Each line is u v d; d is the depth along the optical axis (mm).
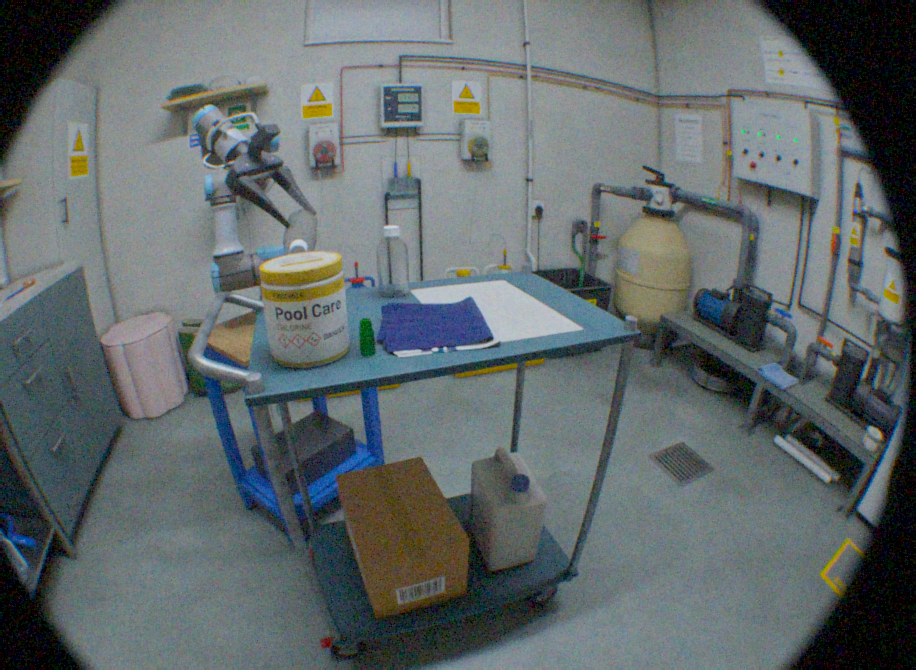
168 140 1724
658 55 2198
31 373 947
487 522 945
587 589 1060
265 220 2076
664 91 2289
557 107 2245
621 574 1090
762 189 1776
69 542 965
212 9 1468
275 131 694
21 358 888
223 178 959
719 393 1988
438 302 822
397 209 2259
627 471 1524
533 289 895
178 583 1019
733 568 1001
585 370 2286
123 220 1800
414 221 2312
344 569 989
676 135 2328
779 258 1774
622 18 2057
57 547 966
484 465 1016
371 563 771
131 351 1692
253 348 650
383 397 2081
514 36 1994
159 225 1890
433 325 684
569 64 2141
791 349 1532
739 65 1583
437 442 1755
